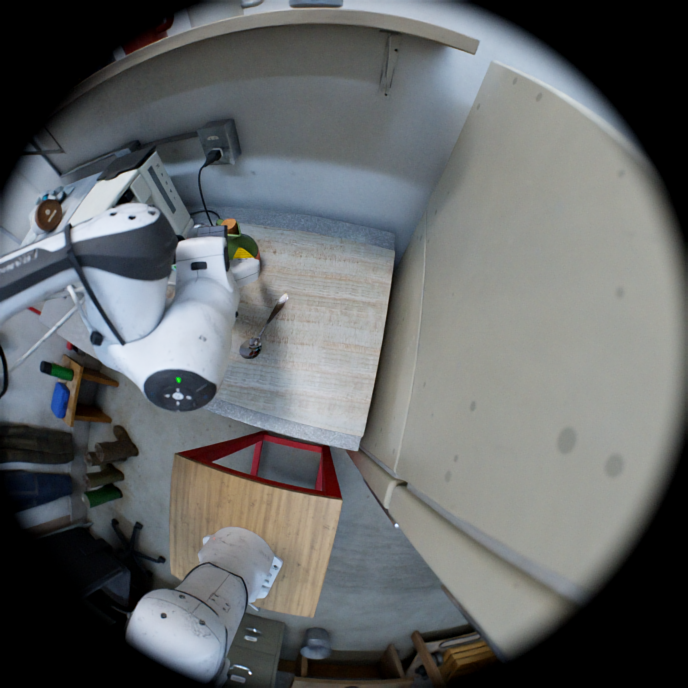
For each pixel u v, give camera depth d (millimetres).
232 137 406
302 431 492
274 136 426
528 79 79
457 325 251
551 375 103
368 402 513
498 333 170
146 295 168
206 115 350
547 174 101
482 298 205
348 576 1066
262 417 495
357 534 1169
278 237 621
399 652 761
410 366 392
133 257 133
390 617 929
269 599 337
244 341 535
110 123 280
